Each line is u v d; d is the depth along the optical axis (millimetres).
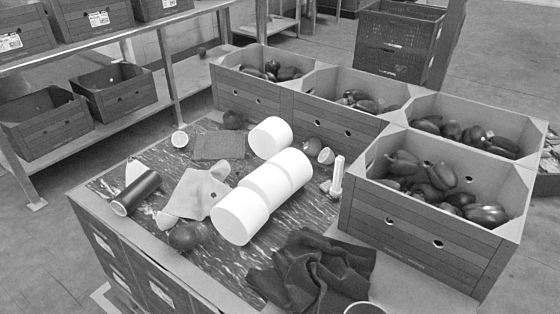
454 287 890
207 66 2926
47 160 1913
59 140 1993
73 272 1611
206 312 882
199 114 2738
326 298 869
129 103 2275
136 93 2525
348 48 3878
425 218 838
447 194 1109
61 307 1477
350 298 869
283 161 1088
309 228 1045
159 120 2665
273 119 1285
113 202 1058
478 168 1008
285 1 4495
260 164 1287
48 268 1628
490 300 1509
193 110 2787
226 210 927
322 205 1121
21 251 1703
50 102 2169
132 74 2461
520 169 926
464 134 1217
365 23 2871
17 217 1878
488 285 825
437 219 819
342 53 3760
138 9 2091
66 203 1963
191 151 1349
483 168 1000
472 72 3382
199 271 930
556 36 4218
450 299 869
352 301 863
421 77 2815
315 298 862
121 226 1053
